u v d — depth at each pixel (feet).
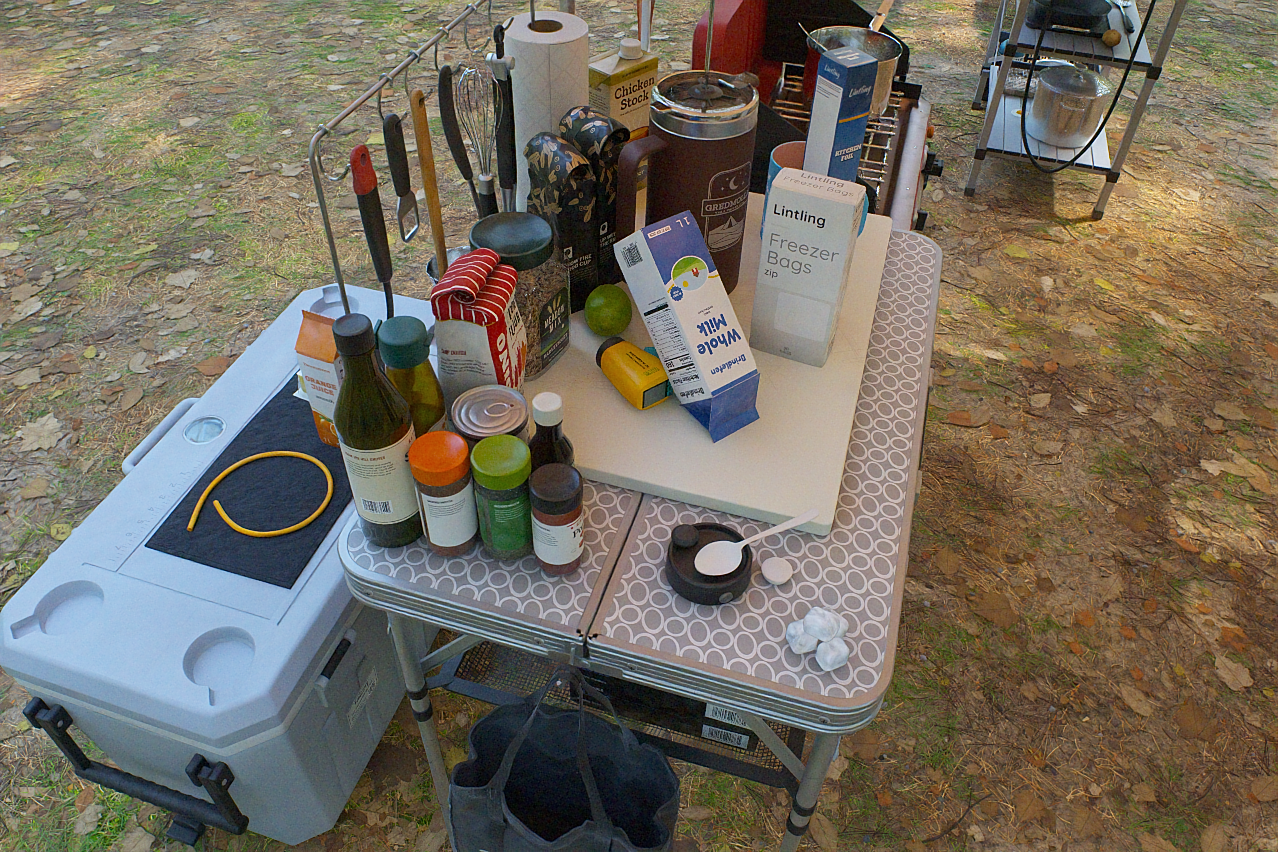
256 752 3.955
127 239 8.938
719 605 2.870
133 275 8.491
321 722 4.292
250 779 4.068
